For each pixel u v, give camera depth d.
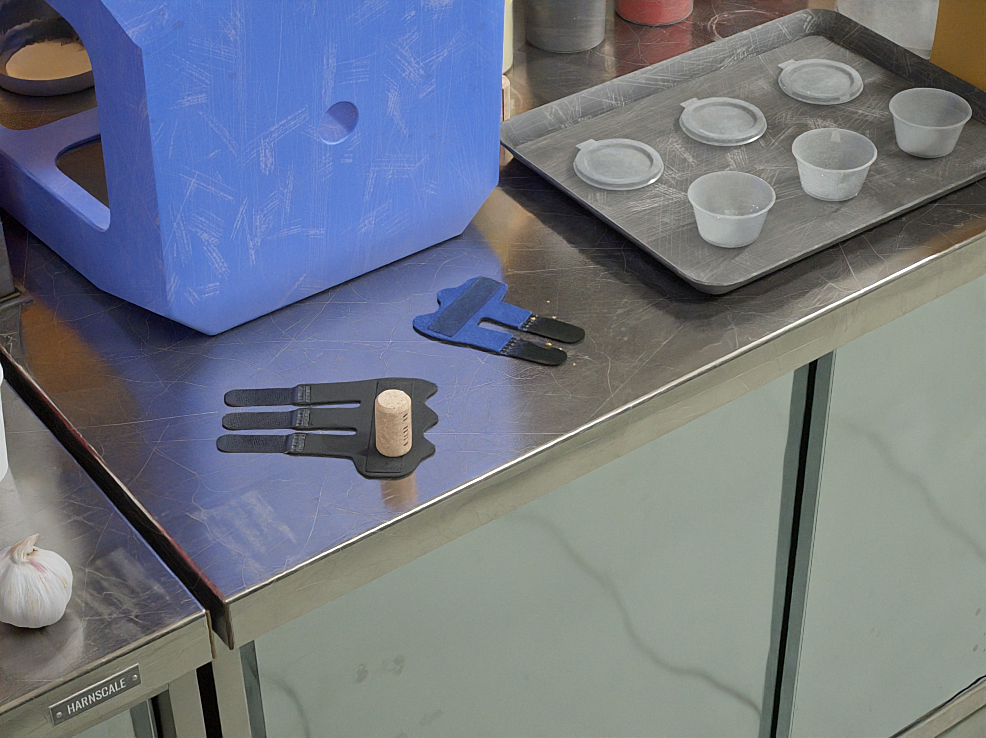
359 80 1.254
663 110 1.531
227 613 1.110
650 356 1.283
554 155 1.480
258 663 1.274
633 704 1.576
